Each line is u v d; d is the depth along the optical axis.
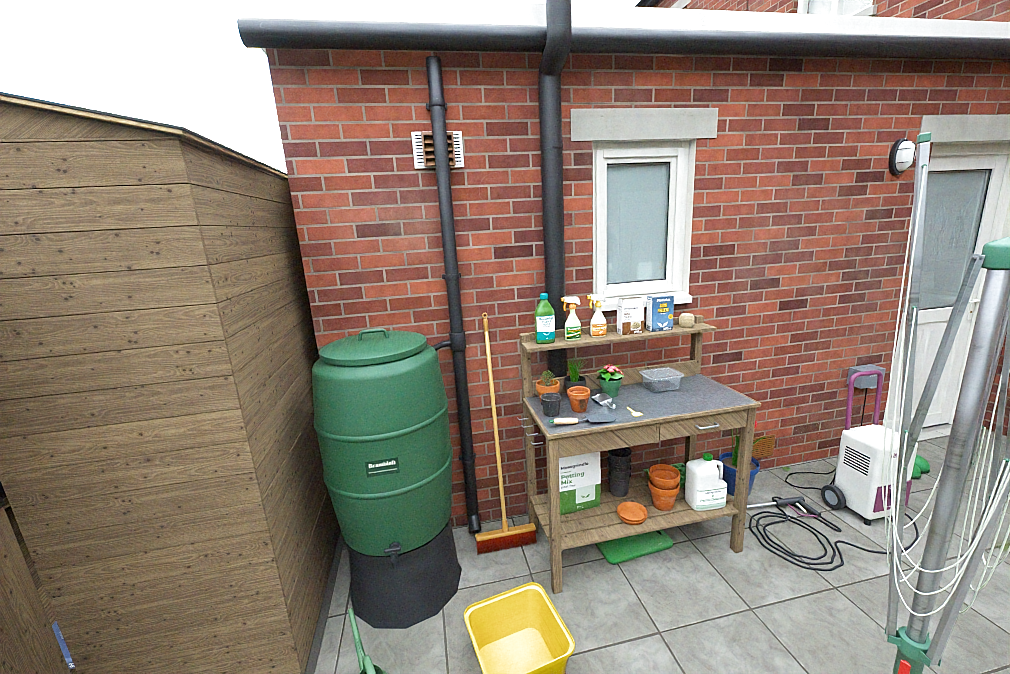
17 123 1.152
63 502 1.399
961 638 1.764
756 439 2.905
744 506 2.203
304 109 1.928
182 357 1.370
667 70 2.216
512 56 2.051
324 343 2.185
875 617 1.874
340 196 2.041
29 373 1.294
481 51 2.019
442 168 2.027
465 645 1.856
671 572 2.173
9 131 1.153
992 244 0.929
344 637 1.924
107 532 1.450
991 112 2.684
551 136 2.053
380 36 1.791
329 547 2.345
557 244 2.180
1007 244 0.909
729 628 1.863
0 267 1.219
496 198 2.191
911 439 1.081
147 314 1.322
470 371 2.381
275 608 1.645
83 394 1.338
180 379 1.384
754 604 1.971
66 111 1.144
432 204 2.135
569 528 2.153
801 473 2.925
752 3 5.082
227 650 1.645
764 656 1.738
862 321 2.864
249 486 1.512
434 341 2.300
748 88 2.327
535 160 2.186
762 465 2.981
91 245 1.251
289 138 1.943
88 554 1.454
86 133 1.187
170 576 1.534
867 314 2.858
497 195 2.189
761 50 2.155
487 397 2.439
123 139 1.207
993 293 0.945
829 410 2.989
